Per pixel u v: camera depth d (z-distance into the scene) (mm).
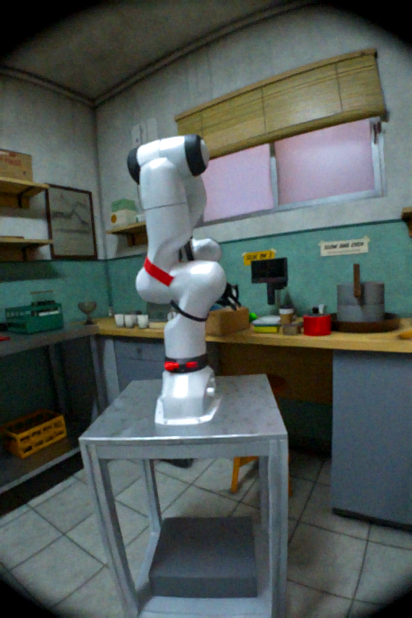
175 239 696
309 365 1666
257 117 1599
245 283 1831
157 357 1621
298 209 1650
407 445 1016
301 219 1593
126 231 2132
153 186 657
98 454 654
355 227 1455
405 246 1348
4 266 1792
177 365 738
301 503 1353
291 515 1284
